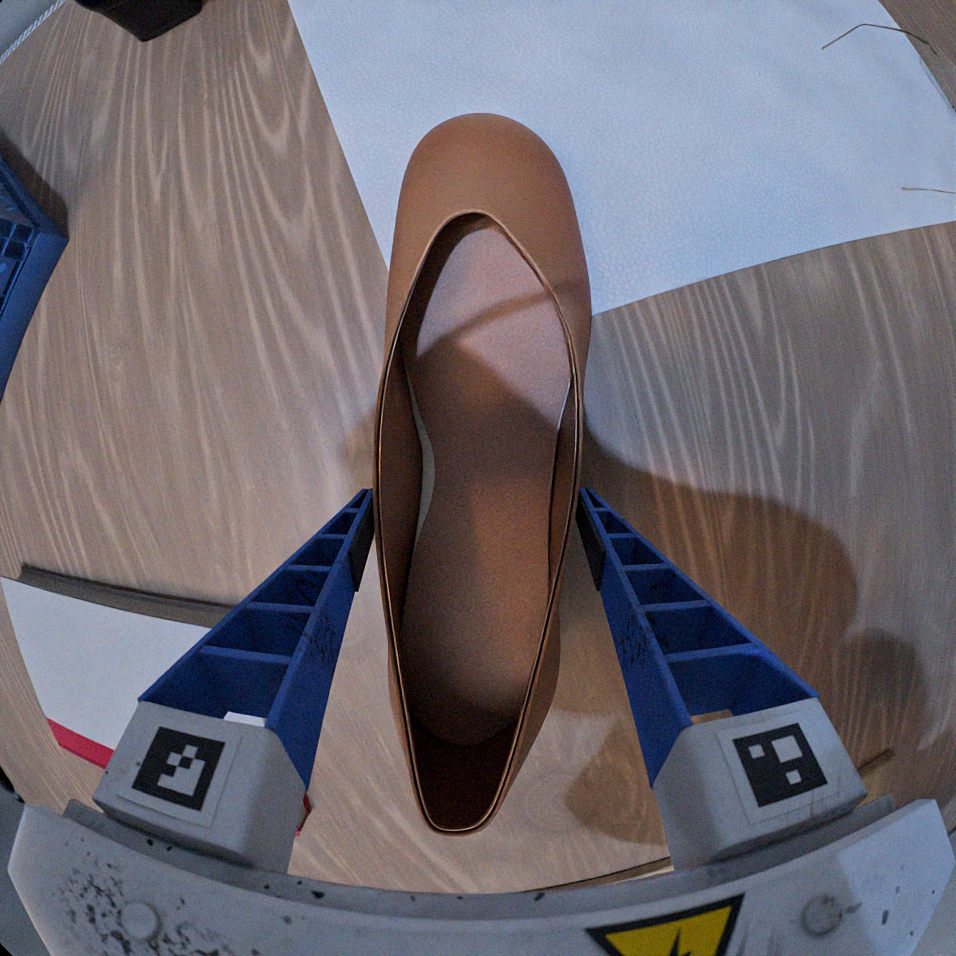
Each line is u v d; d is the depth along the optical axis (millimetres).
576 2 164
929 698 220
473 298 178
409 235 150
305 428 205
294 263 194
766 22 157
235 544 214
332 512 210
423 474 171
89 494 214
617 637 103
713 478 203
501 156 148
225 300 197
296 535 212
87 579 222
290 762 66
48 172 184
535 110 177
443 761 151
